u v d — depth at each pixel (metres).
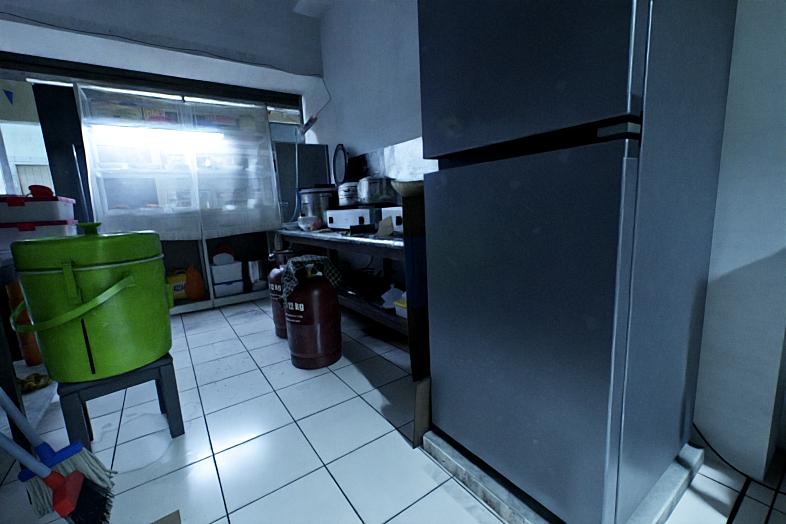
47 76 2.704
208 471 1.133
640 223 0.650
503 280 0.833
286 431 1.317
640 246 0.662
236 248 3.566
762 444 0.973
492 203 0.828
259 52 3.051
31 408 1.172
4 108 4.609
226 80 3.334
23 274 1.026
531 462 0.838
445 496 0.988
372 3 2.581
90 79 2.850
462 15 0.825
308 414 1.420
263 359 1.976
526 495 0.908
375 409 1.429
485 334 0.905
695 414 1.092
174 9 2.669
